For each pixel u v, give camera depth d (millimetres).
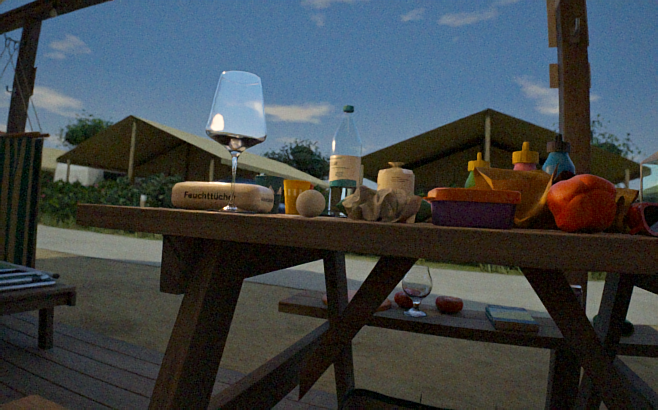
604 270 362
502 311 1220
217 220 521
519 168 796
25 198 2159
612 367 663
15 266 1868
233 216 512
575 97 1309
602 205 412
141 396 1448
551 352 1326
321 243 467
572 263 373
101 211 598
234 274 615
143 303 2896
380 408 852
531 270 729
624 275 828
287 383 900
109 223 590
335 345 852
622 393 651
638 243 353
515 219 586
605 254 363
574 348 690
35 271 1855
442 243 419
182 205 759
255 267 747
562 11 1341
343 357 1196
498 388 1725
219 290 579
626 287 834
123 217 580
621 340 991
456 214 515
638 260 351
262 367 839
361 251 449
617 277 849
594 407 960
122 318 2464
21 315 2256
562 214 446
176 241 554
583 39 1310
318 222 470
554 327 1136
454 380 1815
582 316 690
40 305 1665
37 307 1651
